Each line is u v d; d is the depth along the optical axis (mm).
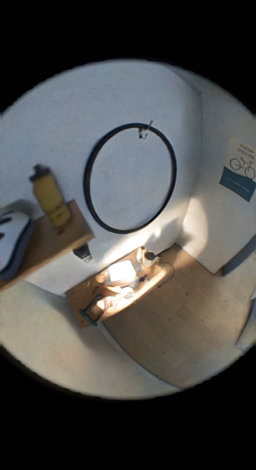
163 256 1671
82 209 426
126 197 542
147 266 815
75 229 237
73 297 637
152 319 980
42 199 184
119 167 408
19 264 149
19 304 207
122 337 818
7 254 119
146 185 575
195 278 1296
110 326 939
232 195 663
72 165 290
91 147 286
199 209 1145
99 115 205
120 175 438
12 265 130
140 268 802
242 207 599
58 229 244
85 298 639
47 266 451
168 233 1324
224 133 346
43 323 267
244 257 761
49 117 115
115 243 722
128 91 145
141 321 977
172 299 1143
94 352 362
